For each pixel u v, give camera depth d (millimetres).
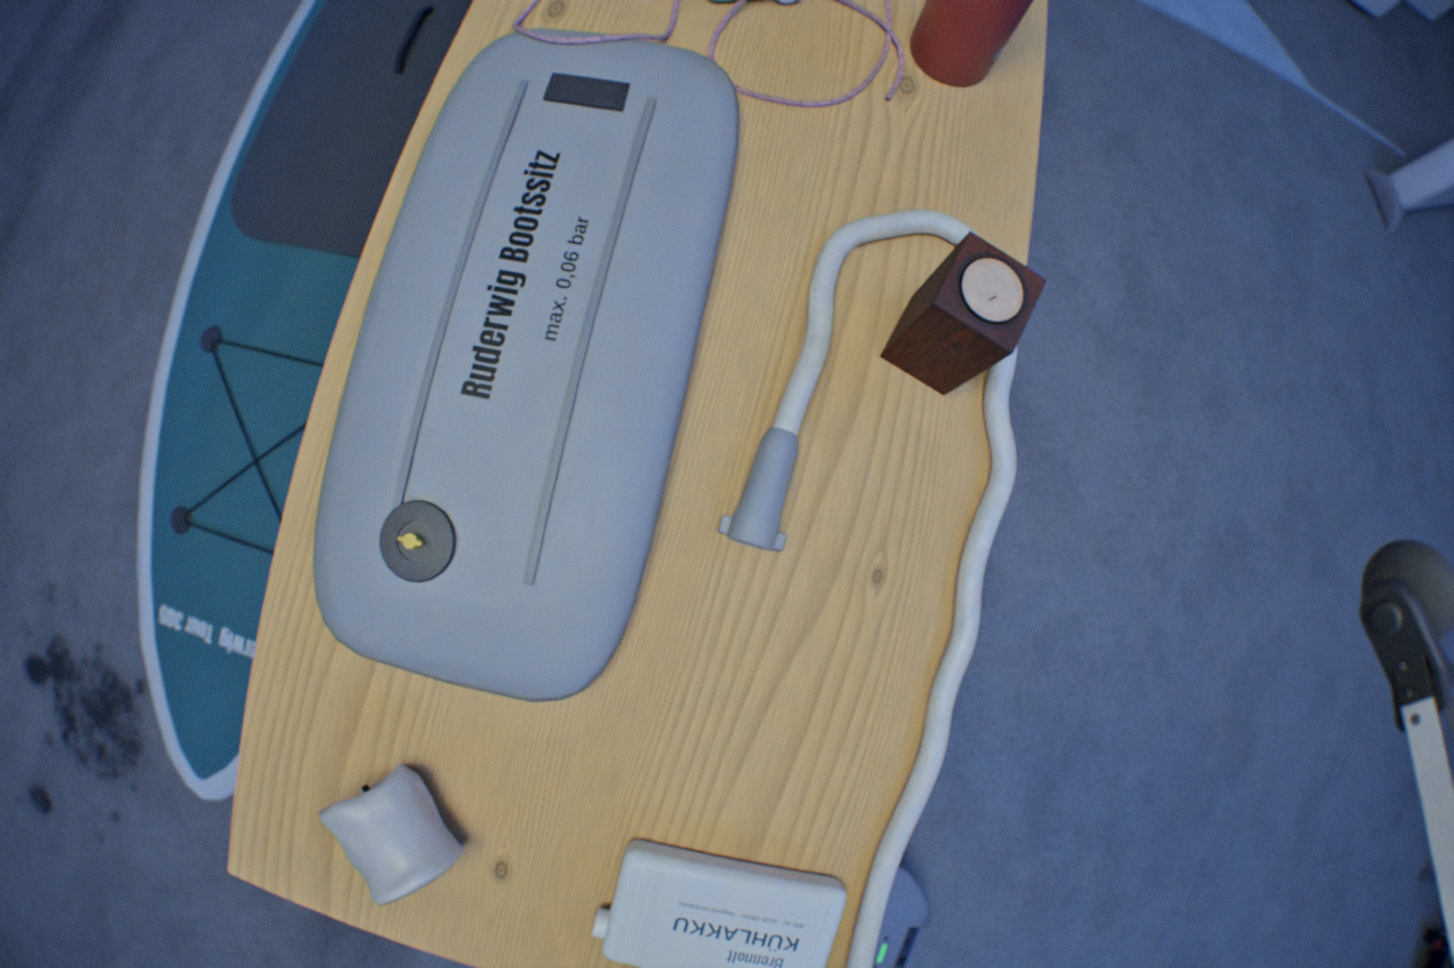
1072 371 1302
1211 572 1283
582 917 448
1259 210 1374
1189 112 1388
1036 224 1328
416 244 455
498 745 457
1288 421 1326
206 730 1128
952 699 459
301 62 1249
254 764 445
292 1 1299
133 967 1078
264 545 1167
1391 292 1387
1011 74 525
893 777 468
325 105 1242
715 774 463
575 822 455
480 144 463
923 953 1185
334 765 449
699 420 484
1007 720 1234
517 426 445
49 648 1138
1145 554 1278
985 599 1253
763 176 503
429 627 433
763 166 504
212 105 1266
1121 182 1352
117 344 1207
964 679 1237
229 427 1181
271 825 441
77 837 1101
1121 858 1220
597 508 444
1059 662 1249
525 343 449
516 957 443
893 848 446
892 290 500
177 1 1288
